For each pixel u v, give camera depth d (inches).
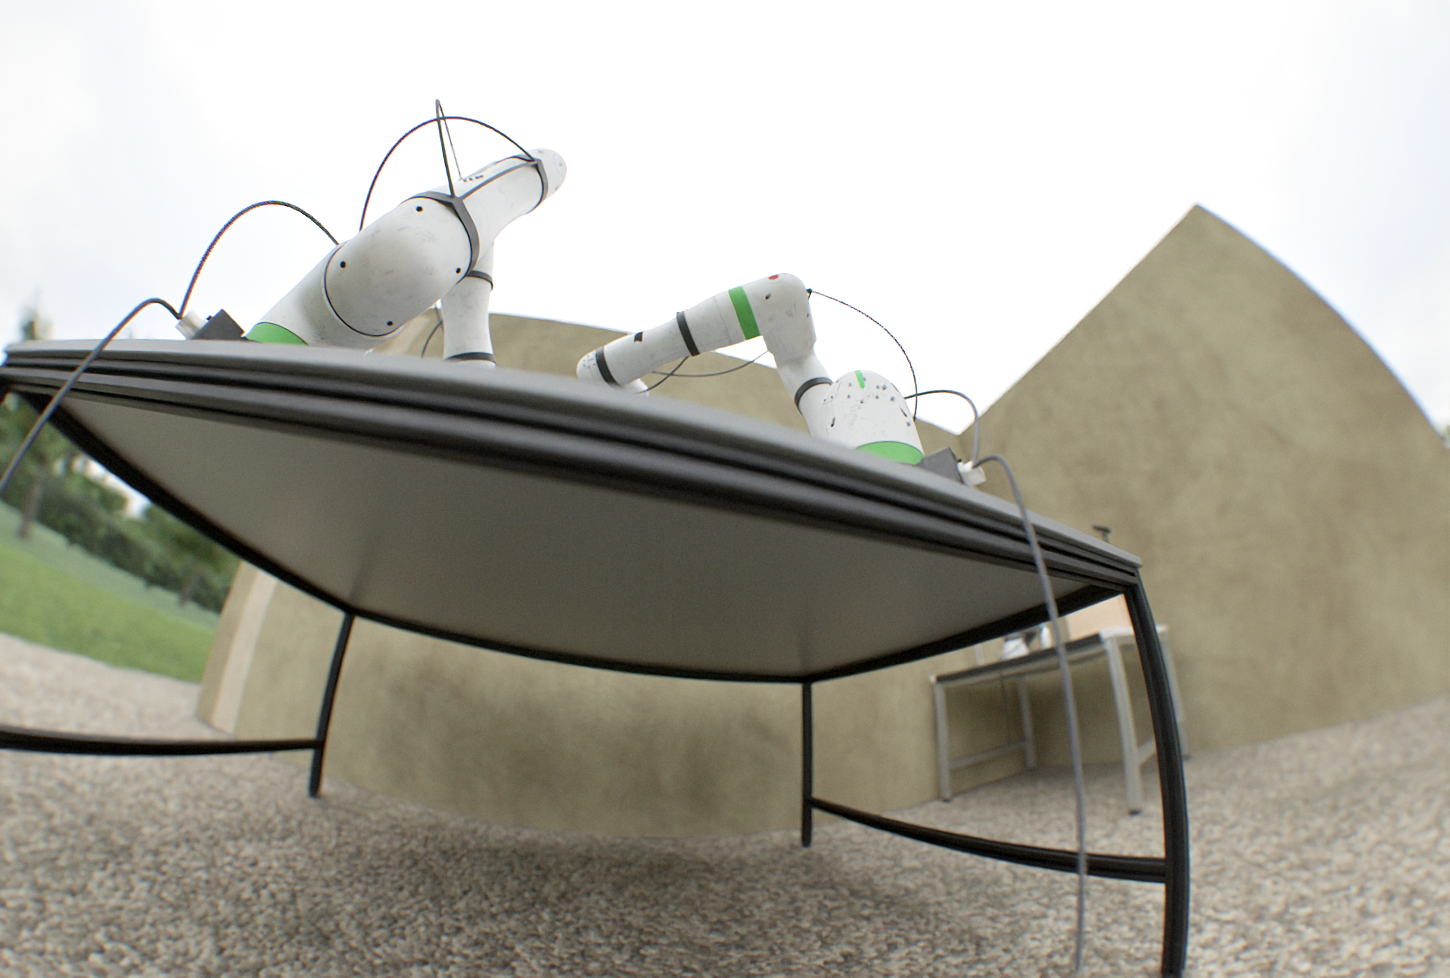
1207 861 12.44
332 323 10.35
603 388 8.91
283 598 42.74
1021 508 10.27
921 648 36.81
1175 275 48.02
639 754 55.27
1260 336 31.66
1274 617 29.88
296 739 26.07
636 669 51.62
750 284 27.60
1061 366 85.83
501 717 50.78
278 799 21.48
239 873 8.95
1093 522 74.73
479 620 33.73
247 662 35.19
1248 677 32.37
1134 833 23.61
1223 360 40.72
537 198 17.78
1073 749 6.81
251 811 16.44
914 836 29.25
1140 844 20.89
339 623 46.07
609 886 30.34
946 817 51.15
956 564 17.02
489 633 40.49
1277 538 31.11
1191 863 13.55
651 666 52.24
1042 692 79.67
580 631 33.04
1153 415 59.00
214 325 6.21
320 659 42.15
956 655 83.40
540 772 48.91
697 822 52.36
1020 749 76.42
